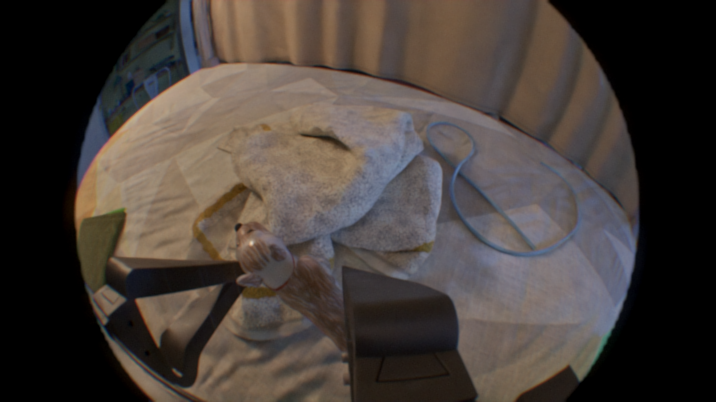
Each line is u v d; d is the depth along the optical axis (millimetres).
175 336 60
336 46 443
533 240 212
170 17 1210
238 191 220
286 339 154
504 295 176
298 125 235
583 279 175
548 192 262
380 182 181
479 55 311
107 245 167
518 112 352
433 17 310
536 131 346
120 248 182
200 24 470
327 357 148
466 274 191
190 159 283
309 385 133
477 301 174
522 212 237
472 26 275
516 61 288
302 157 203
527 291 176
